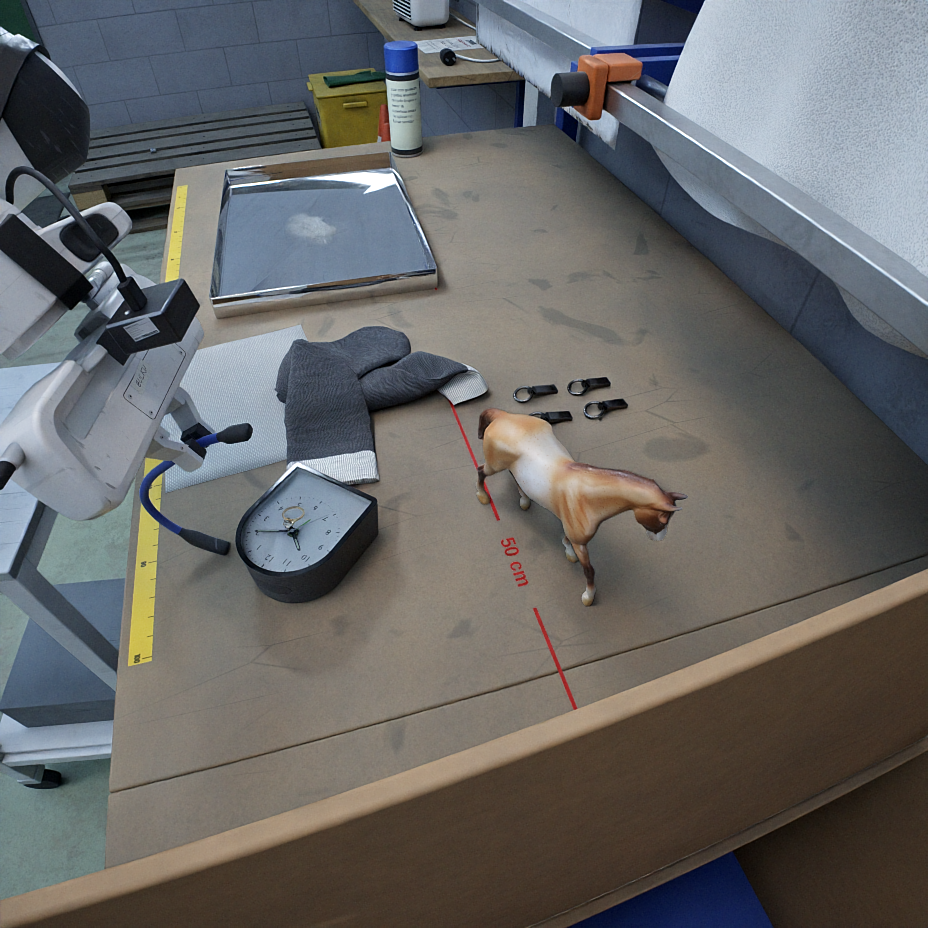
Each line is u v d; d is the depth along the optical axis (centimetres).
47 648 109.9
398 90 111.2
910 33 31.2
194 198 109.4
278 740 44.8
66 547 163.7
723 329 80.0
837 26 34.0
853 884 26.5
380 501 60.5
